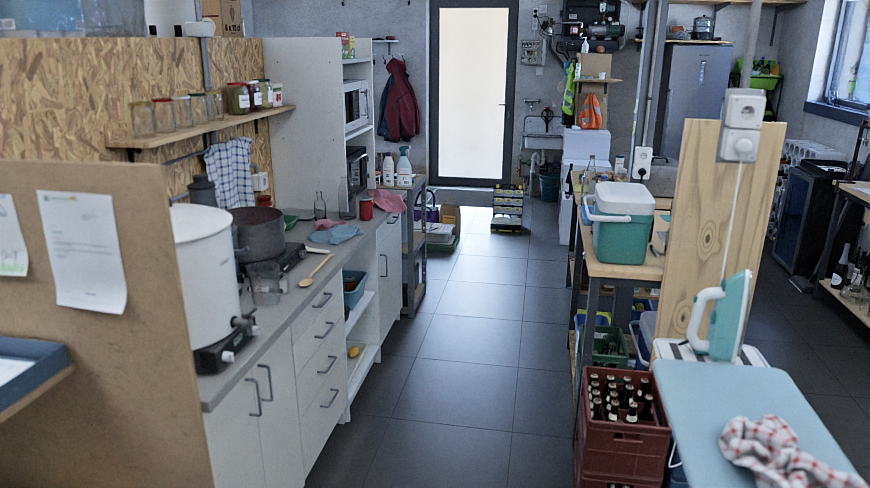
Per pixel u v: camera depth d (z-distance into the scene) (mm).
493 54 6980
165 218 1303
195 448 1522
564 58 6655
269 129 3063
